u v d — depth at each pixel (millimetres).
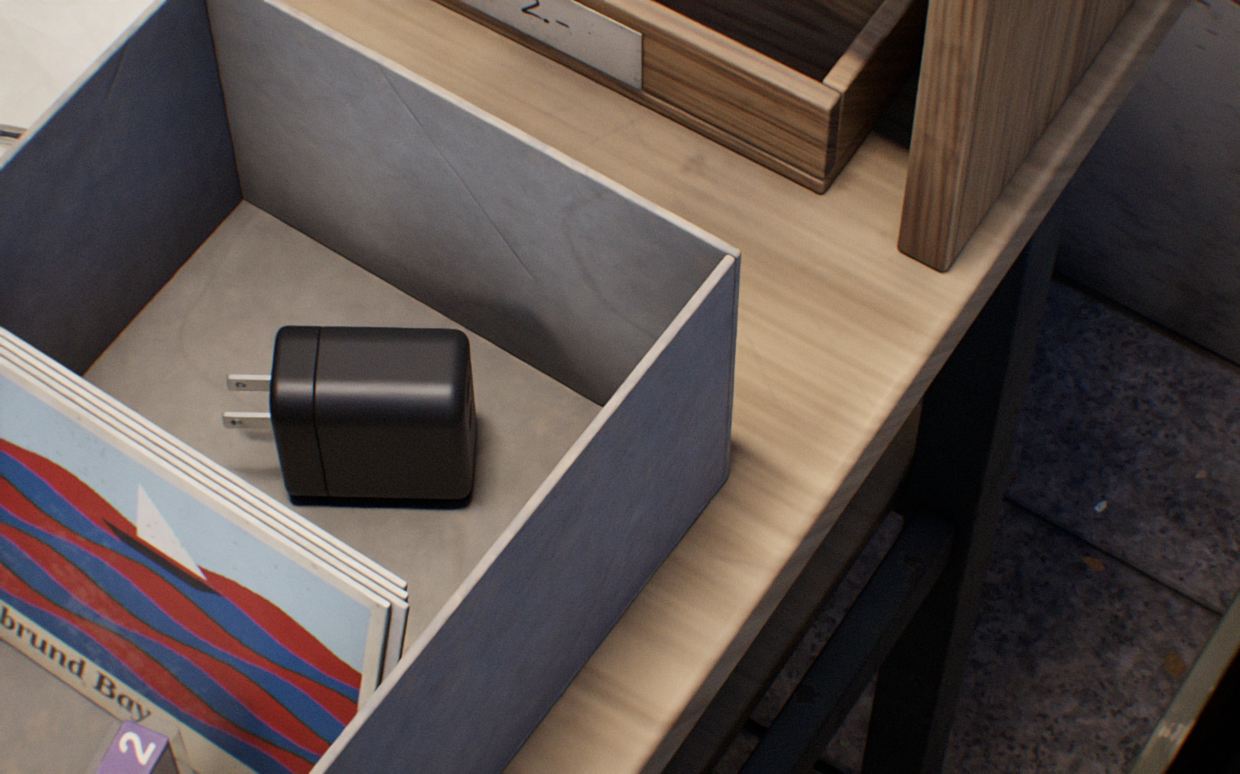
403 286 860
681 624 804
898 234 878
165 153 824
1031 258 1082
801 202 884
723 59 860
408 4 930
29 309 800
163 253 854
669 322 778
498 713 749
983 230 878
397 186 815
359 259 865
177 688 757
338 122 807
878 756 1489
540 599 731
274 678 727
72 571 756
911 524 1257
